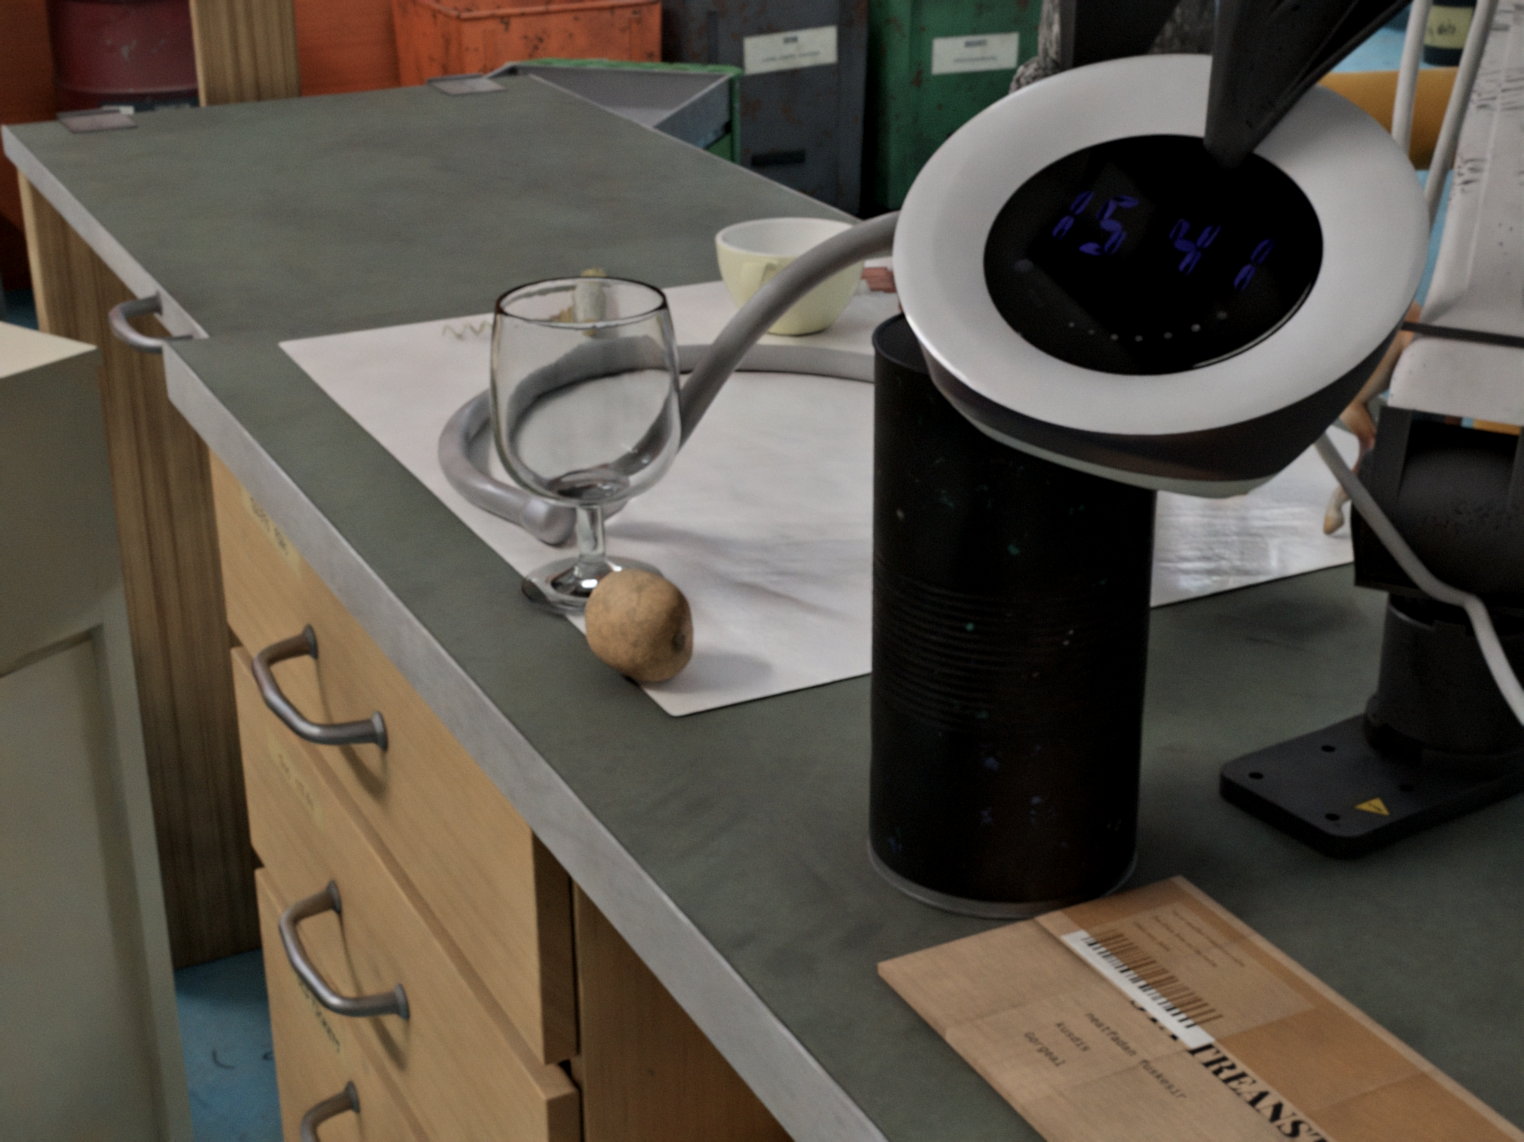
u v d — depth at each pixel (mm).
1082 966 770
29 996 1910
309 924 1467
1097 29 606
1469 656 867
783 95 5257
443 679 1023
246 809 2482
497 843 1058
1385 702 901
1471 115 824
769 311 1044
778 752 926
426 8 5005
